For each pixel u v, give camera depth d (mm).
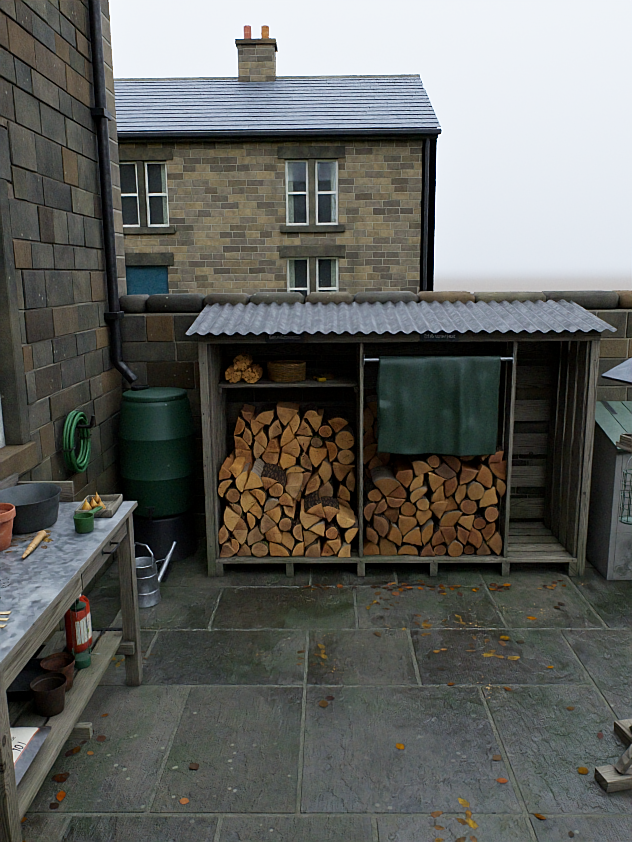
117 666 3371
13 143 3168
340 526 4333
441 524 4327
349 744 2796
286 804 2482
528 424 4860
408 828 2369
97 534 2707
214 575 4361
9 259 3122
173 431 4434
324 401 4799
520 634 3636
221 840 2327
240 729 2895
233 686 3203
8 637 1937
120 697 3123
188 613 3895
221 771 2650
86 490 4106
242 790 2551
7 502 2869
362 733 2863
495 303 4592
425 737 2834
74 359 3930
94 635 3179
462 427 4118
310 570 4455
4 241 3075
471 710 3007
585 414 4155
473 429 4144
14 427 3229
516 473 4879
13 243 3165
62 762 2708
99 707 3052
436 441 4184
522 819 2404
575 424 4270
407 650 3491
